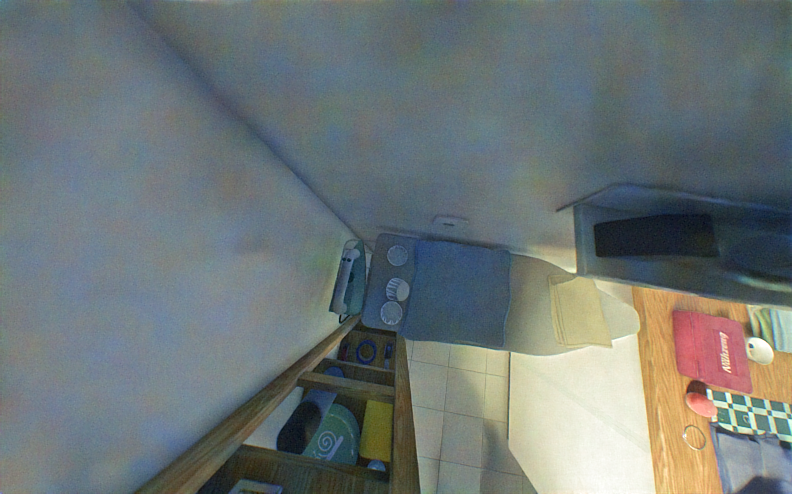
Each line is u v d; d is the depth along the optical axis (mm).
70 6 134
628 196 284
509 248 729
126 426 200
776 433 586
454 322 648
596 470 751
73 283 153
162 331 218
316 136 279
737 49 125
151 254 198
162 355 222
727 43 123
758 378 622
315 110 232
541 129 207
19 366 136
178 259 223
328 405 493
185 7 152
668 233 241
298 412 423
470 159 272
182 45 182
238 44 173
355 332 1022
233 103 243
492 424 1335
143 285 196
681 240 235
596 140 209
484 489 1251
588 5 117
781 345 604
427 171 319
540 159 250
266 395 397
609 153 223
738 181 232
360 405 624
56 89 134
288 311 472
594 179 271
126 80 164
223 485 293
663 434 583
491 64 156
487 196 368
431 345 1447
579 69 149
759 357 625
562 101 175
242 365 349
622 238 275
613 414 726
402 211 526
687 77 143
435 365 1416
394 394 483
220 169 254
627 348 715
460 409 1353
